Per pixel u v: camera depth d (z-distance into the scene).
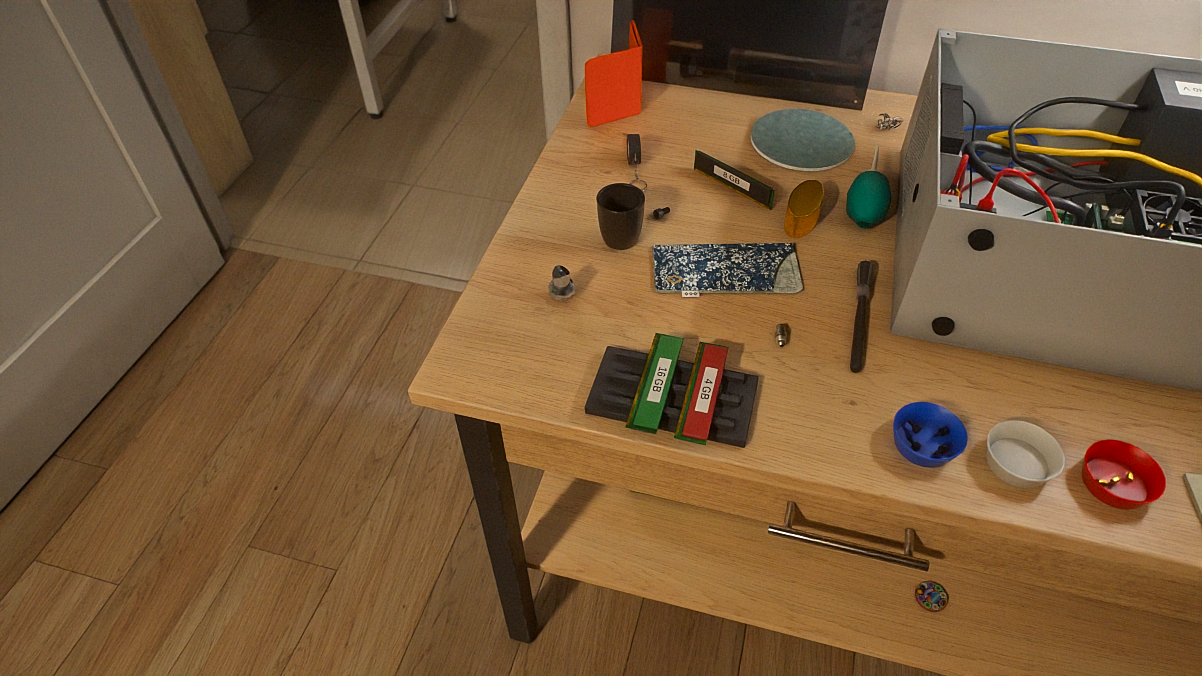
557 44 1.374
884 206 1.021
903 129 1.200
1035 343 0.878
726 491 0.920
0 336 1.547
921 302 0.879
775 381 0.879
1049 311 0.842
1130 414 0.846
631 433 0.834
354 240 2.166
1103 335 0.846
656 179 1.123
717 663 1.407
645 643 1.432
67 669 1.409
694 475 0.914
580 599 1.487
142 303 1.856
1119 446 0.799
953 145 0.931
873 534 0.903
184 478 1.669
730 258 0.997
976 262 0.823
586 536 1.330
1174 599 0.841
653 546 1.317
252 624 1.460
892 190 1.102
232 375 1.853
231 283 2.058
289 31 2.947
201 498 1.637
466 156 2.419
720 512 1.358
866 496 0.789
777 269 0.994
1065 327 0.852
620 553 1.309
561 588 1.502
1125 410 0.850
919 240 0.850
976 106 1.083
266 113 2.584
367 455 1.703
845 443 0.824
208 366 1.872
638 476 0.947
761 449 0.820
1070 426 0.836
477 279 0.990
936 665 1.186
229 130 2.282
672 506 1.367
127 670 1.407
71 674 1.403
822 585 1.270
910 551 0.857
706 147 1.173
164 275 1.904
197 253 1.994
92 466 1.690
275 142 2.476
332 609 1.478
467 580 1.514
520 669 1.403
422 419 1.765
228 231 2.156
